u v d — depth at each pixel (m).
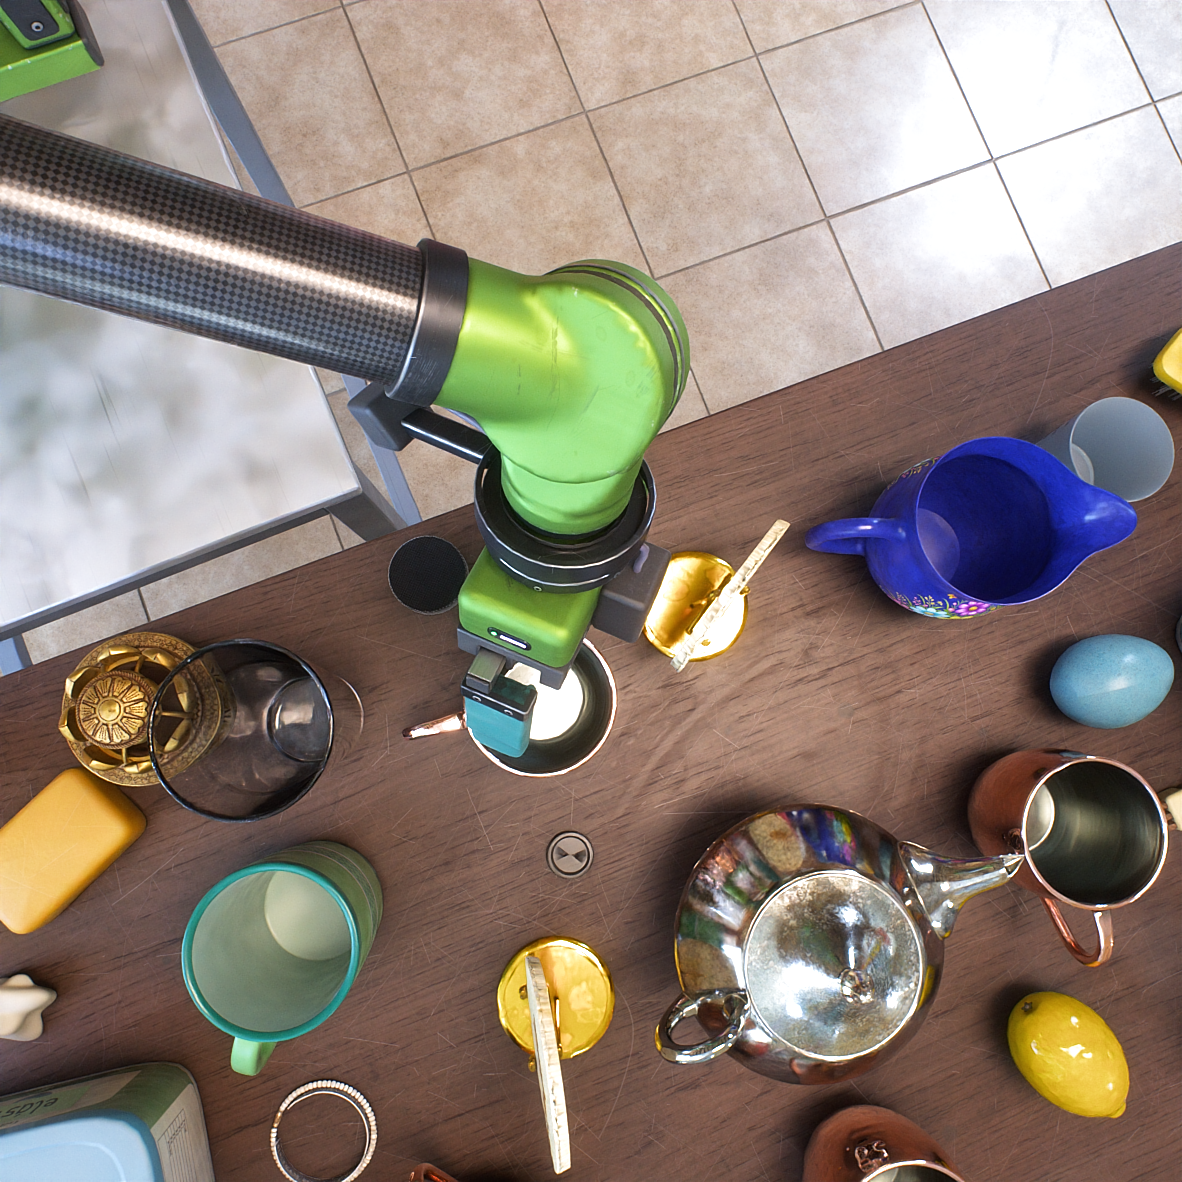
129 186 0.224
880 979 0.457
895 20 1.522
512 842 0.591
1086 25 1.539
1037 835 0.608
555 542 0.373
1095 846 0.579
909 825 0.605
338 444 0.616
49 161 0.218
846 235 1.478
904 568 0.535
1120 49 1.537
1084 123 1.520
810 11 1.516
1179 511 0.638
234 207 0.235
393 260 0.251
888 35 1.519
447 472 1.404
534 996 0.473
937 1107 0.587
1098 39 1.537
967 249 1.486
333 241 0.245
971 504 0.607
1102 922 0.518
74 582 0.597
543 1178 0.571
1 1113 0.510
